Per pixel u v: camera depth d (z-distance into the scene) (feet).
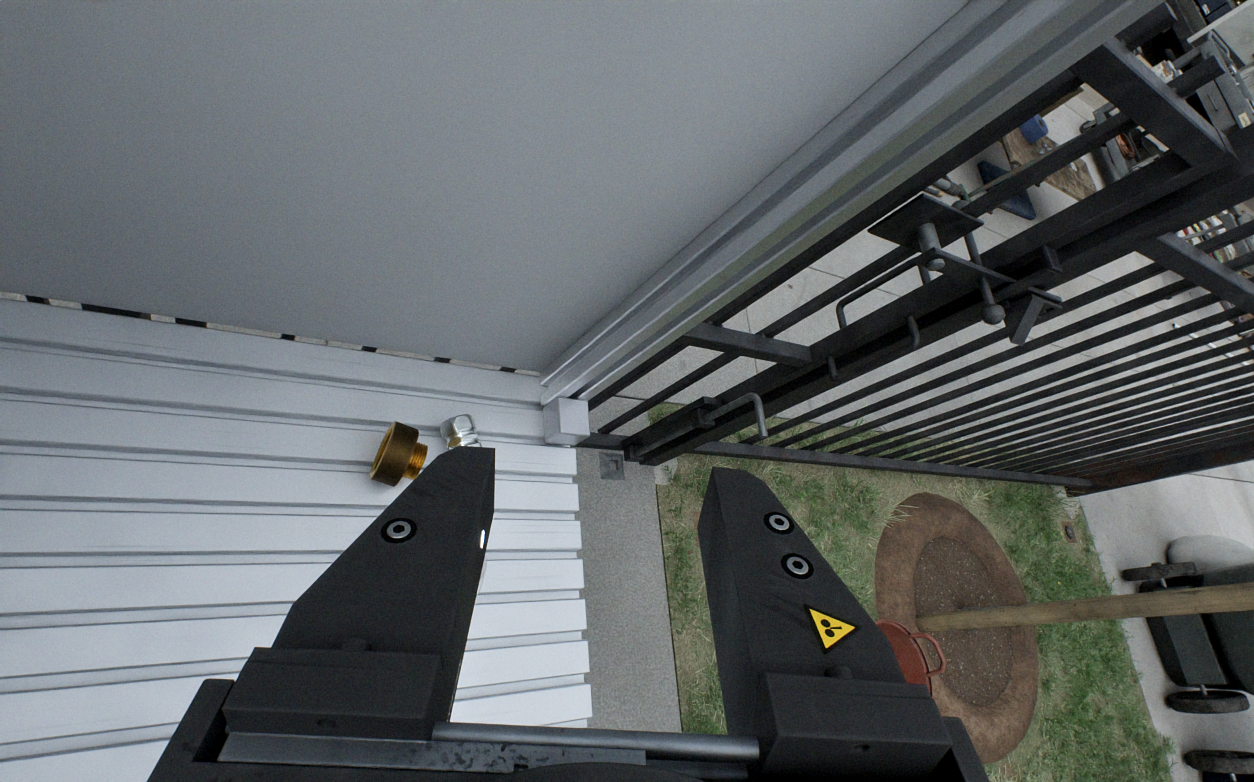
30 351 1.554
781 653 0.466
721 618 0.547
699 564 5.470
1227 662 8.444
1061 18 0.941
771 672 0.428
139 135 1.156
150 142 1.173
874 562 6.671
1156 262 2.983
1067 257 2.807
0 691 1.365
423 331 1.942
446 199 1.392
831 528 6.382
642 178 1.385
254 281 1.616
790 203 1.340
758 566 0.532
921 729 0.408
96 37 0.976
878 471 7.222
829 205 1.358
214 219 1.385
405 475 1.834
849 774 0.422
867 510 6.706
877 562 6.678
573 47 1.066
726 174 1.397
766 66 1.137
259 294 1.673
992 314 2.714
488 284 1.727
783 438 6.287
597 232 1.552
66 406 1.554
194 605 1.559
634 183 1.398
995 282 2.842
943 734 0.407
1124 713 8.132
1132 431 6.610
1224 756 8.287
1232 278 3.270
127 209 1.332
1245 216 14.365
